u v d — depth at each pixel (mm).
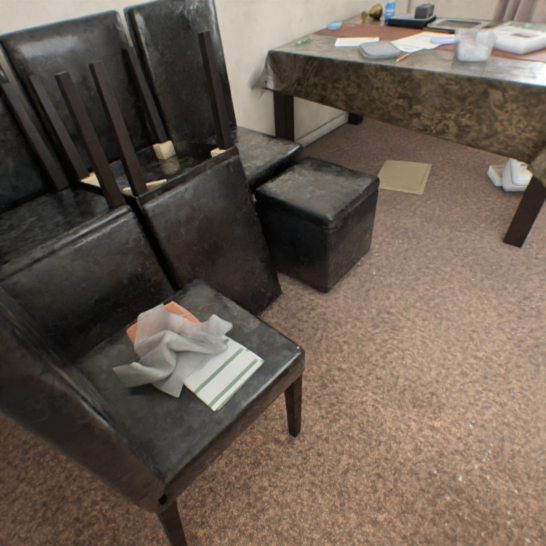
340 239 1637
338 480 1214
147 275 1300
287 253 1784
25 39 1293
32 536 1160
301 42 2217
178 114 1797
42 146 1389
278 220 1691
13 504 1228
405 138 2899
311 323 1677
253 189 1729
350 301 1754
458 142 1813
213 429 865
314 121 2890
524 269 1826
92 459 588
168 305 1136
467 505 1141
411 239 2041
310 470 1241
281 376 966
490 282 1781
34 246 1081
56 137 1438
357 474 1223
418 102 1814
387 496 1173
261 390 933
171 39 1645
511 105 1596
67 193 1414
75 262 1129
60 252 1097
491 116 1665
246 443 1318
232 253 1535
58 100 1422
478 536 1085
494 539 1078
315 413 1379
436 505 1147
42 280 1077
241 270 1587
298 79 2131
